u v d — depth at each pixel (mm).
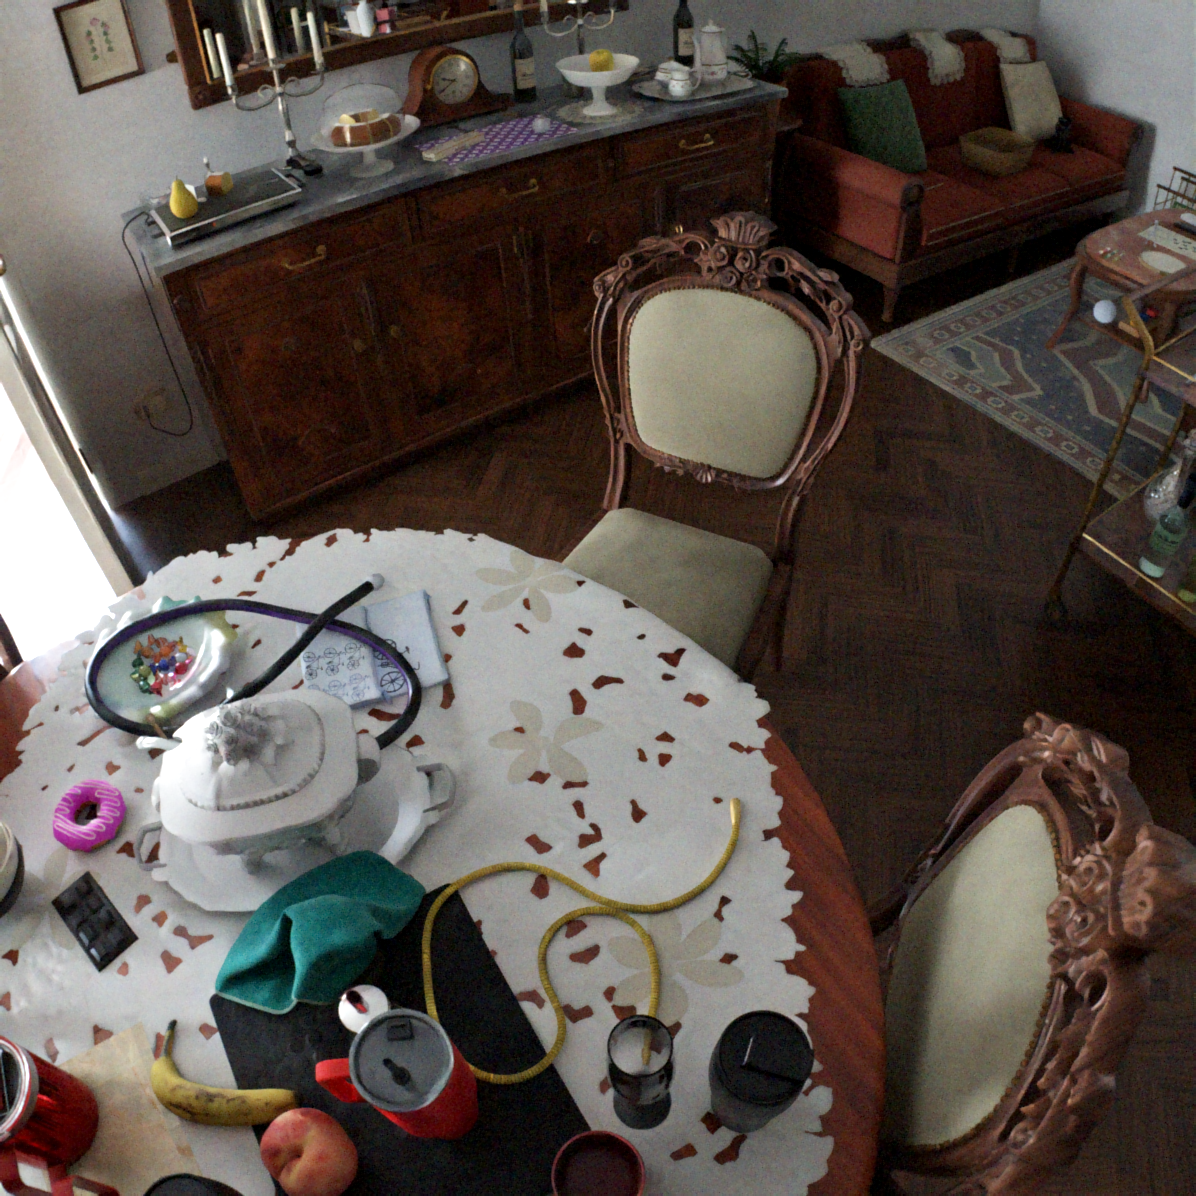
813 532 2517
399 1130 795
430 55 2333
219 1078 830
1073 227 4039
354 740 959
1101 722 2017
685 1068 837
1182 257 2817
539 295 2663
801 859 996
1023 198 3298
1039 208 3383
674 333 1664
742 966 910
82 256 2216
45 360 2321
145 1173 753
